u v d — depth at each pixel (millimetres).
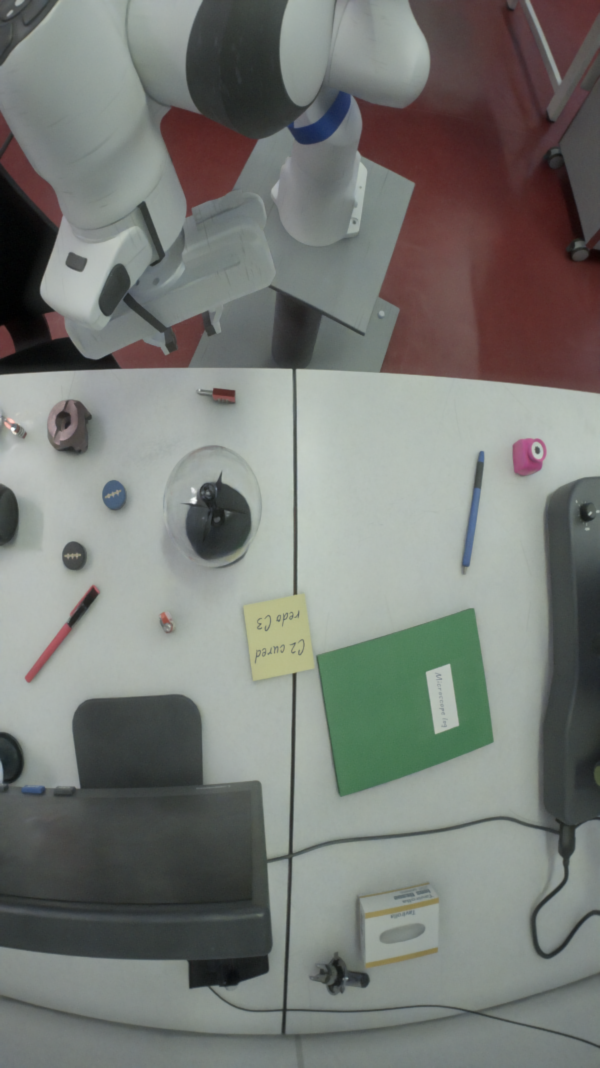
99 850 292
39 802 377
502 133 1548
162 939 217
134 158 278
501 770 536
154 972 507
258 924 218
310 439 602
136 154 278
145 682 563
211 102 246
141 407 613
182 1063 443
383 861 524
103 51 219
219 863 271
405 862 523
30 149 248
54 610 578
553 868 511
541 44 1486
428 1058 426
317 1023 491
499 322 1424
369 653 552
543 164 1526
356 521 586
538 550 575
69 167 257
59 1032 464
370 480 593
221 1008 498
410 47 485
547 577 570
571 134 1355
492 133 1547
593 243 1340
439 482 591
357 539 583
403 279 1448
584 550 512
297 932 513
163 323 439
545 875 510
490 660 557
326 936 511
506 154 1531
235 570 581
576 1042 381
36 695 562
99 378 620
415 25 482
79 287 321
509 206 1493
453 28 1646
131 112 254
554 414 602
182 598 577
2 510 551
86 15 201
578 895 502
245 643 568
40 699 562
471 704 539
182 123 1561
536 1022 436
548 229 1479
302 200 781
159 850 292
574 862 510
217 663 565
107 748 541
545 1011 450
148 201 302
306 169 716
